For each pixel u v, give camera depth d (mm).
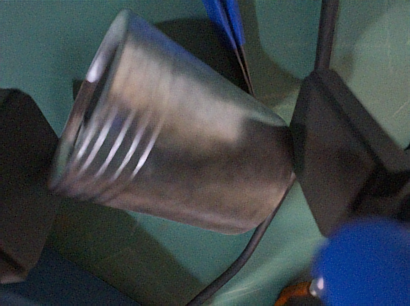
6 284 89
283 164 78
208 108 63
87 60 88
